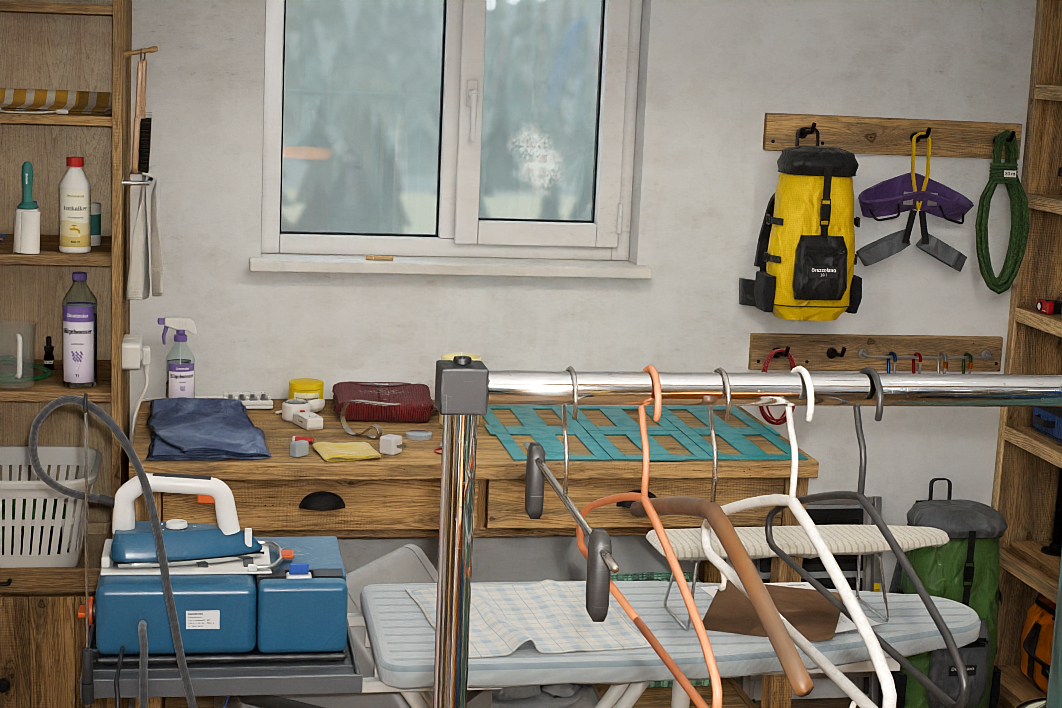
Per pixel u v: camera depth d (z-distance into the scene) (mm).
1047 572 4616
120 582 2555
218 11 4255
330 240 4495
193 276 4362
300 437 3966
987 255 4631
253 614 2583
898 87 4615
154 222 3959
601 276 4497
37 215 3873
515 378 1217
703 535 1485
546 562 4675
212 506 3798
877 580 4773
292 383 4358
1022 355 4776
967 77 4646
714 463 1264
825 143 4579
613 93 4540
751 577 1172
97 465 4142
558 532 3980
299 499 3831
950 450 4837
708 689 4391
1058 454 4495
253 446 3836
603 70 4544
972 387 1280
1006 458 4824
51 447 4306
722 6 4487
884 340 4712
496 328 4532
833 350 4684
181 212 4328
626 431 4227
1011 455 4826
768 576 4804
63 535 4034
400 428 4171
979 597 4612
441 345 4513
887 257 4603
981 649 4600
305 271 4353
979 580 4602
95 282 4306
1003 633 4924
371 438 4045
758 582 1165
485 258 4567
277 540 2809
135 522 2679
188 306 4374
